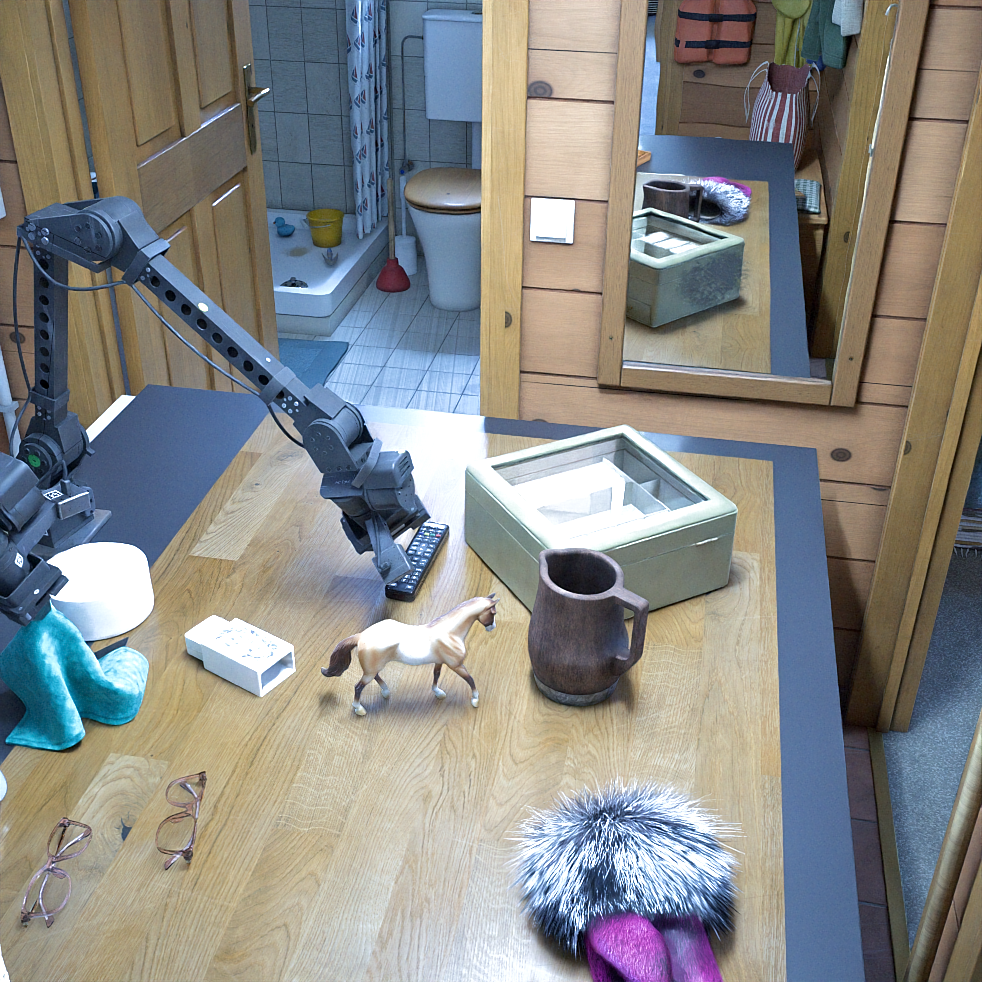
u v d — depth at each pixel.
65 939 1.241
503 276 2.237
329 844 1.354
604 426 2.371
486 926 1.261
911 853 2.274
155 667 1.617
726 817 1.396
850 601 2.468
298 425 1.610
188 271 2.851
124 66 2.458
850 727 2.574
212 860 1.333
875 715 2.552
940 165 2.005
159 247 1.579
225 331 1.577
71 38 4.053
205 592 1.766
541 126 2.097
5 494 1.337
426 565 1.798
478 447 2.153
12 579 1.377
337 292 4.333
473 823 1.384
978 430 2.186
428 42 4.454
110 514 1.938
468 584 1.790
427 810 1.400
